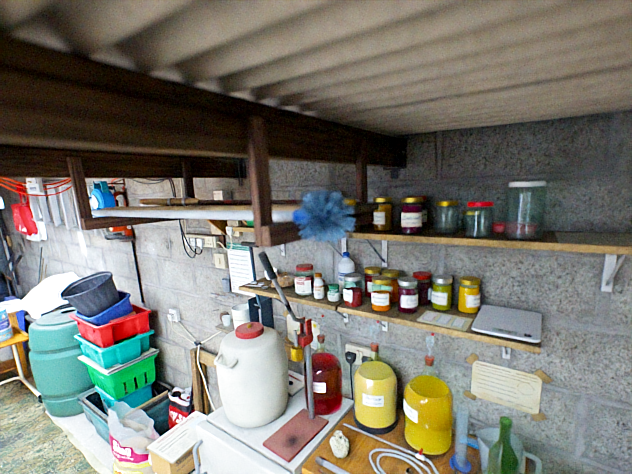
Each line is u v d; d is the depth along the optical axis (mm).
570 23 349
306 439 1221
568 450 1055
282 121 657
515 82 560
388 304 1117
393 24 366
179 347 2394
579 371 993
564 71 520
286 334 1706
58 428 2552
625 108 800
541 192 959
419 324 1015
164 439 1611
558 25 354
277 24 364
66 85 360
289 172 1485
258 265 1725
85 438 2439
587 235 850
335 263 1435
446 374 1241
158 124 446
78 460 2233
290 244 1567
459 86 602
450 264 1150
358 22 330
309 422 1310
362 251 1346
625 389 939
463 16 335
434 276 1117
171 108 459
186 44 375
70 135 366
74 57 368
